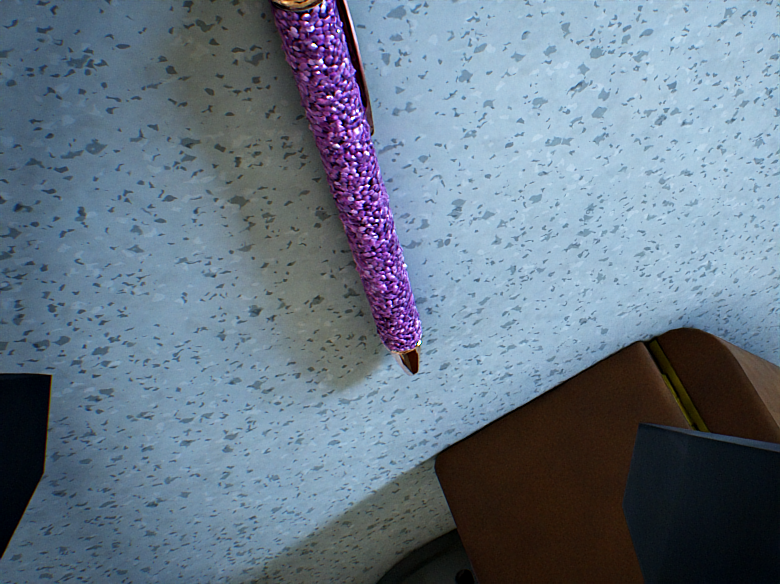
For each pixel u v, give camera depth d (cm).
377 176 20.9
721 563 8.9
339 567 36.0
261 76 18.9
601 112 23.7
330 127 19.3
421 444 31.9
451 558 37.0
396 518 35.1
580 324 30.5
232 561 32.4
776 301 34.9
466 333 28.3
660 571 10.0
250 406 26.6
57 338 21.8
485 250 25.8
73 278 20.7
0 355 21.5
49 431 24.0
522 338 29.7
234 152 20.0
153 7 17.0
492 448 32.2
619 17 21.7
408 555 37.8
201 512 29.4
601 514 30.2
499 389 31.4
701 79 24.3
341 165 20.1
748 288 33.3
